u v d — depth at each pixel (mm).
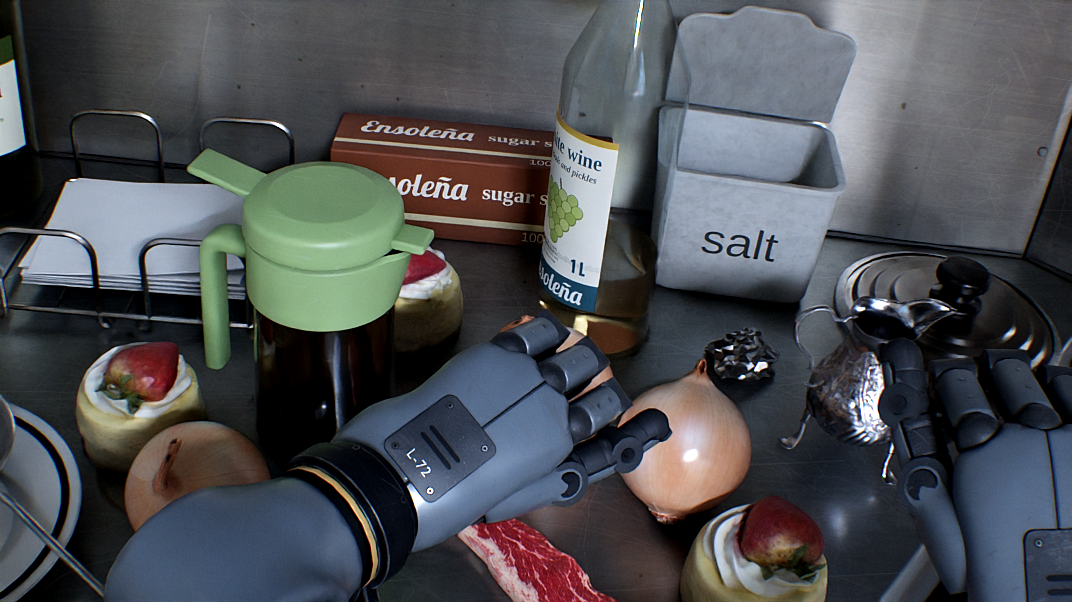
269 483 470
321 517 461
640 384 785
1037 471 407
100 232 826
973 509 411
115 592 430
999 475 410
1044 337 849
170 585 419
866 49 873
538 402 531
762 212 826
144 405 656
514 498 528
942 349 819
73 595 595
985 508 408
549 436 528
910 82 886
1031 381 444
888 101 896
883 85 889
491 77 906
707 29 821
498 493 519
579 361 566
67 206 851
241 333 791
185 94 928
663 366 803
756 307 870
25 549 596
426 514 506
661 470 645
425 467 507
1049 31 853
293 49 901
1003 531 402
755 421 763
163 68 915
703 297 874
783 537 590
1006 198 937
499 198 885
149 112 938
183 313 803
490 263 887
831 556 669
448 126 910
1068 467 406
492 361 535
